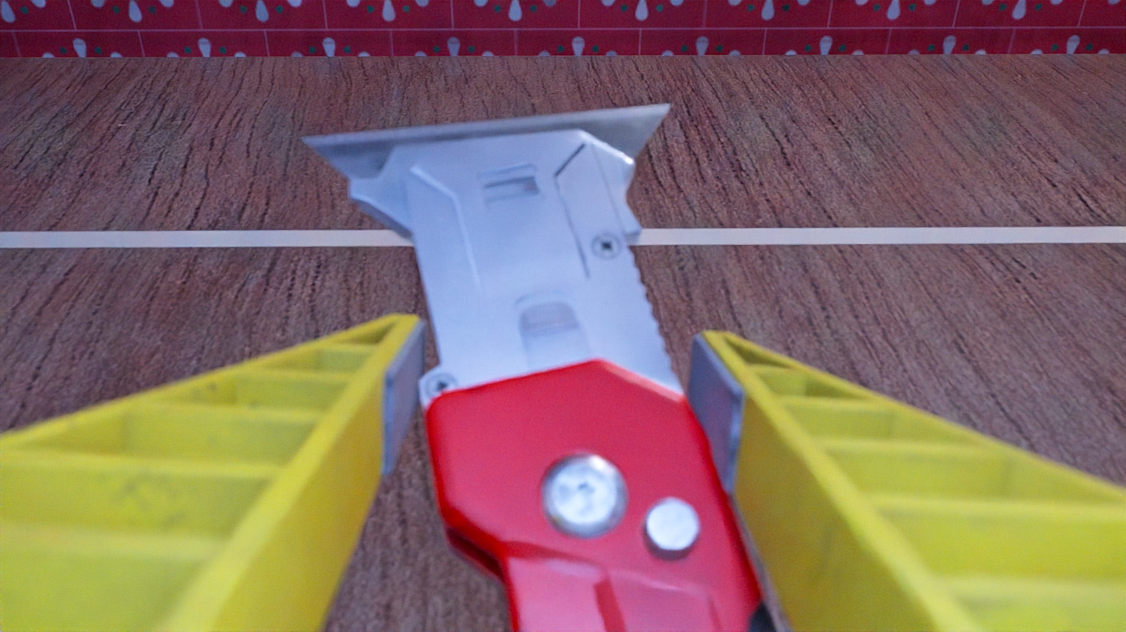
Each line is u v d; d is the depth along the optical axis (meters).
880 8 0.519
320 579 0.078
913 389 0.259
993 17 0.522
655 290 0.306
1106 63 0.517
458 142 0.153
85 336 0.283
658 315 0.293
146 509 0.073
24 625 0.060
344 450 0.086
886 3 0.517
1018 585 0.061
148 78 0.496
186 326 0.288
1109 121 0.439
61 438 0.080
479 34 0.524
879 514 0.073
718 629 0.108
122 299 0.301
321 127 0.434
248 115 0.447
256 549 0.060
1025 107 0.456
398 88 0.481
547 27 0.523
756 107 0.456
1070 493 0.082
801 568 0.082
